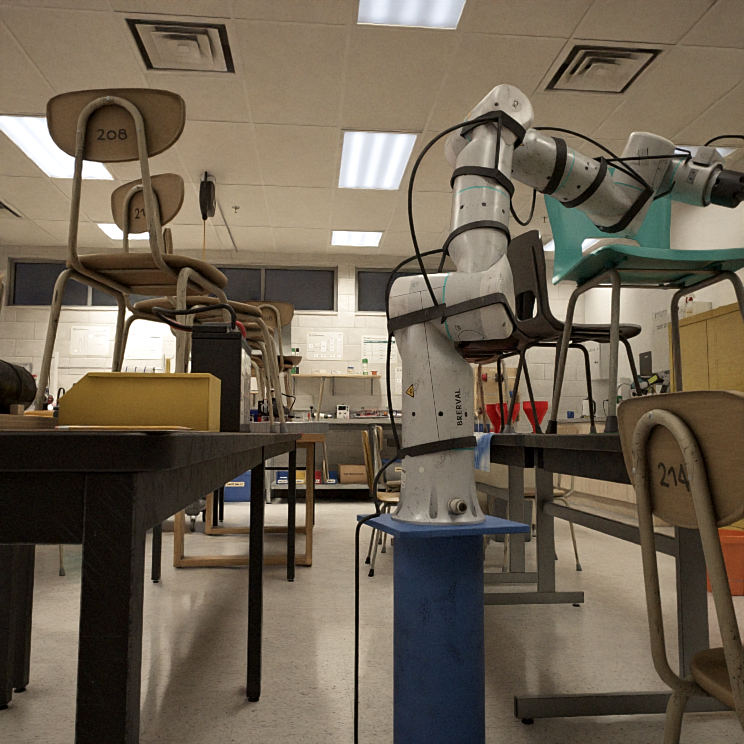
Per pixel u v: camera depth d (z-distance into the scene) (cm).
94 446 48.6
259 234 750.4
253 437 125.2
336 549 441.3
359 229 730.7
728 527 477.5
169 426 80.8
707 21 361.4
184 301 160.5
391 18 359.3
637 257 156.0
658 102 449.5
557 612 286.7
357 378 817.0
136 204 216.9
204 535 500.1
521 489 341.4
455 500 109.6
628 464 101.1
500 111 124.0
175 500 69.5
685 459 79.4
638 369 708.9
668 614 284.1
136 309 223.3
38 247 795.1
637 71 410.2
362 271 839.0
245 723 175.8
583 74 420.6
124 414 86.5
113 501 50.8
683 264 160.8
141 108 158.9
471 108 458.7
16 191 619.3
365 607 293.9
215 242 782.1
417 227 722.9
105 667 49.8
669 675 92.8
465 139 133.1
